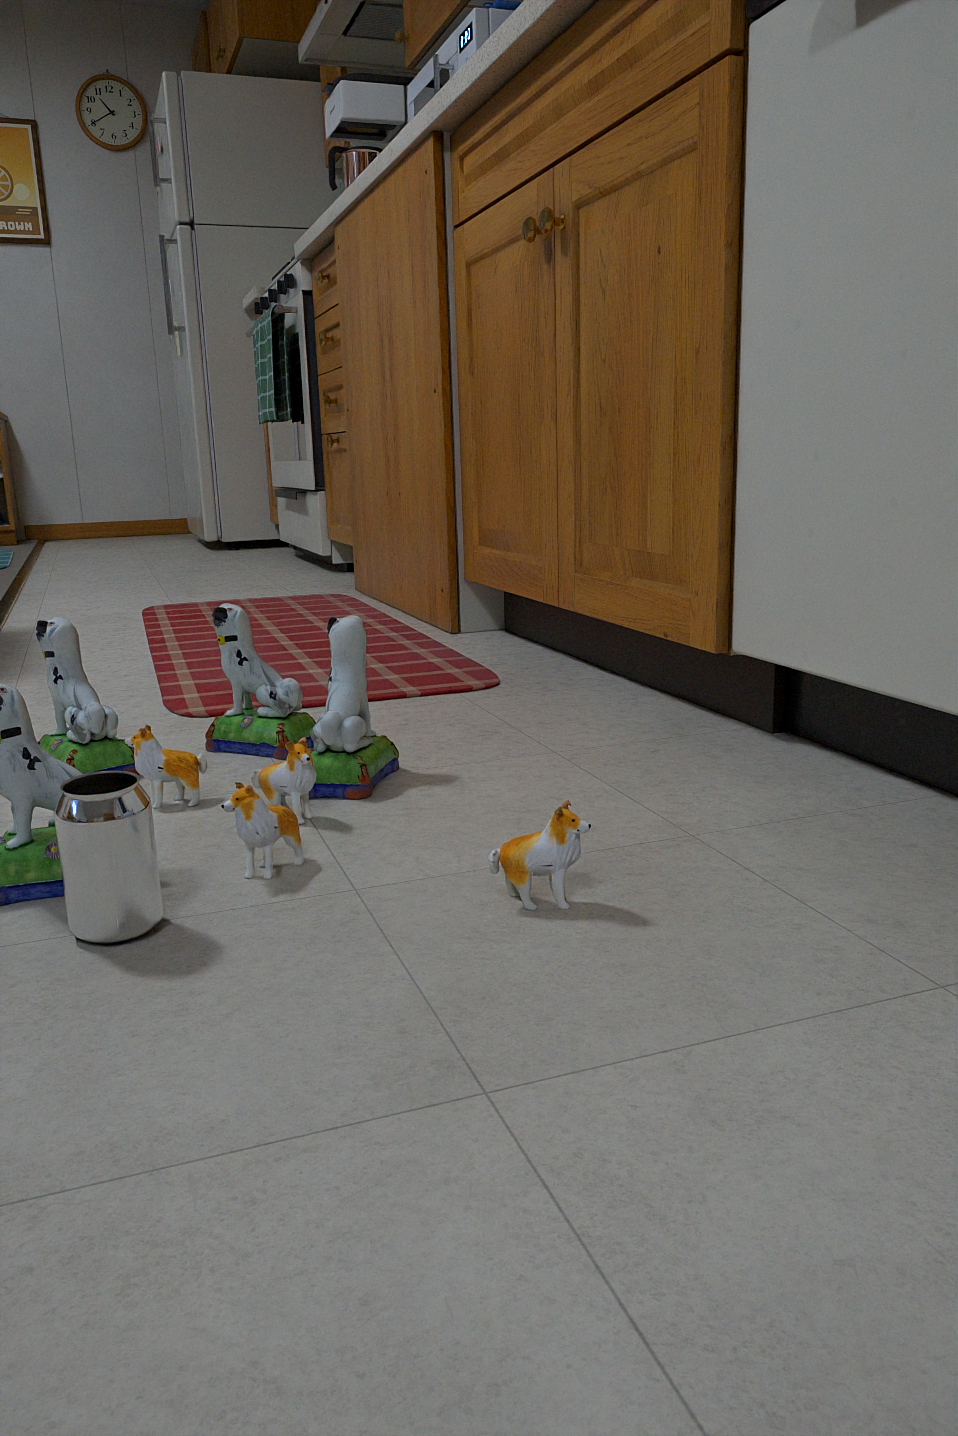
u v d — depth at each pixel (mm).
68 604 2698
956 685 911
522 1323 426
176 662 1833
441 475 2017
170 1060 621
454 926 786
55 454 5026
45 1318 435
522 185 1619
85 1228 486
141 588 3000
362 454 2569
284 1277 453
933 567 921
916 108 882
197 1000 689
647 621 1381
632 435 1367
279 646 1959
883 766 1136
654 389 1302
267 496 4187
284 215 3984
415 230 2002
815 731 1239
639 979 699
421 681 1618
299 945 763
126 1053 629
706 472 1211
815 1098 566
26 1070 615
